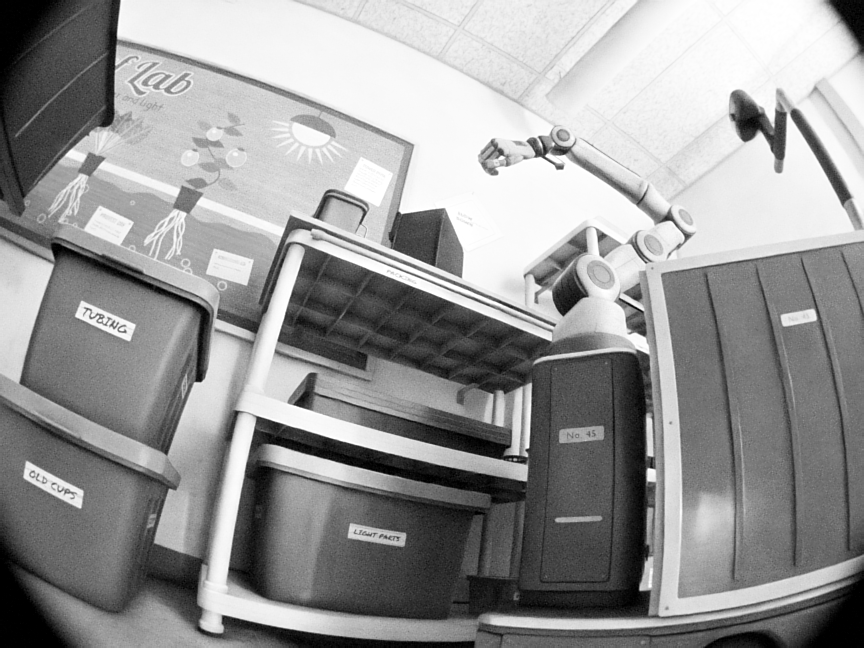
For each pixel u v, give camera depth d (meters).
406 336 1.432
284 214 1.622
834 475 0.358
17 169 0.586
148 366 0.684
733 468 0.444
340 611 0.789
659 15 1.722
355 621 0.736
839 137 1.826
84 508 0.514
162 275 0.716
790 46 1.834
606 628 0.416
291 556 0.789
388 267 1.124
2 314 0.927
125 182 1.326
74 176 1.213
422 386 1.637
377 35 2.446
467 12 2.286
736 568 0.375
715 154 2.835
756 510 0.401
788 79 2.057
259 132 1.711
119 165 1.332
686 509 0.450
